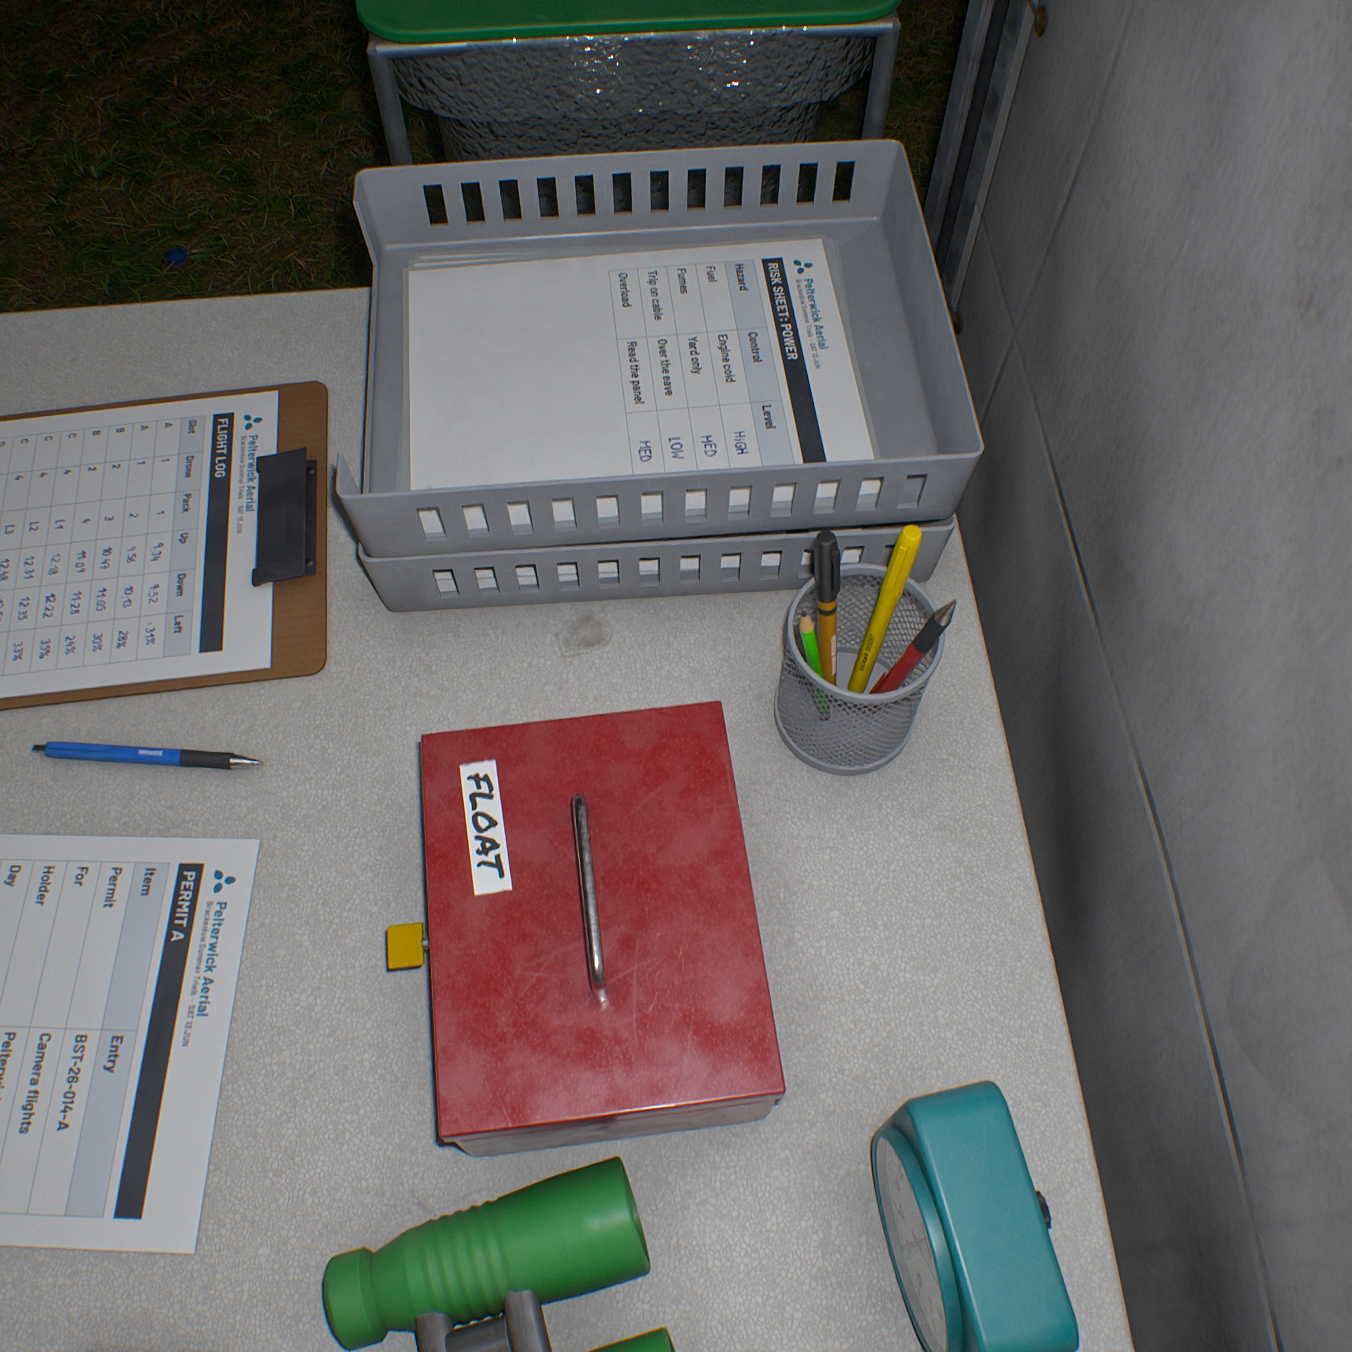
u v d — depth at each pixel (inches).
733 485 26.58
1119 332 29.70
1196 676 26.99
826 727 28.89
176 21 86.76
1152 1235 31.04
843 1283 23.50
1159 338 27.60
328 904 26.98
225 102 83.29
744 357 30.59
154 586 30.57
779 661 29.83
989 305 39.42
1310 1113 23.14
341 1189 24.25
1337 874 21.77
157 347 34.45
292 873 27.30
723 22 36.87
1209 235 24.92
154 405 33.26
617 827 24.49
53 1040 25.52
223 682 29.38
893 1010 25.96
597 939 22.20
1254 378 23.59
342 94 83.60
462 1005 22.84
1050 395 34.64
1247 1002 25.40
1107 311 30.29
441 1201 24.16
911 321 30.87
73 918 26.75
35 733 28.86
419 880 27.25
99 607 30.28
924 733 28.96
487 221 32.06
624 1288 23.45
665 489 26.50
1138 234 28.18
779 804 28.12
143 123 82.33
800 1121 24.91
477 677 29.60
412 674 29.63
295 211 78.22
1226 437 24.87
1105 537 31.55
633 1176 24.41
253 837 27.69
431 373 30.32
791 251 32.31
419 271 31.93
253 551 31.05
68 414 33.12
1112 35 28.52
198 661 29.58
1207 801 26.86
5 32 86.47
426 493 25.86
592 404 29.88
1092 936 34.27
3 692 29.17
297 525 31.10
